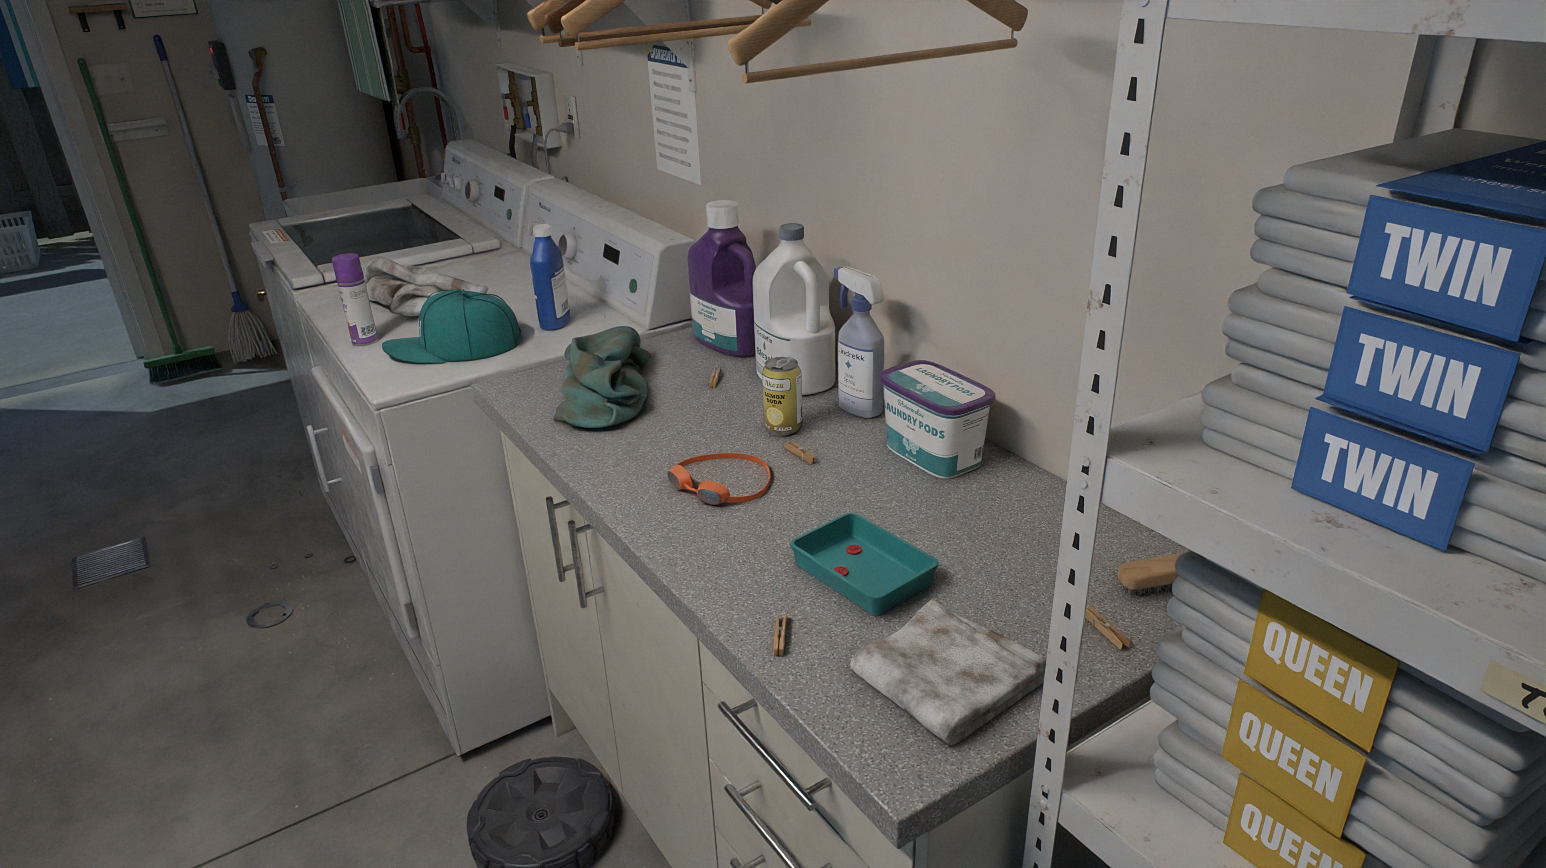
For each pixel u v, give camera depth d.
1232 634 0.867
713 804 1.523
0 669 2.620
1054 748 0.985
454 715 2.199
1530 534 0.642
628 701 1.754
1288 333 0.746
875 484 1.522
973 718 1.055
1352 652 0.759
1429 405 0.671
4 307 5.243
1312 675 0.796
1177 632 0.947
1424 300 0.656
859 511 1.455
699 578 1.321
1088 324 0.798
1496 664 0.603
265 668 2.586
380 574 2.322
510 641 2.209
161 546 3.124
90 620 2.795
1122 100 0.714
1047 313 1.455
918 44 1.523
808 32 1.742
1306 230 0.724
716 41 1.999
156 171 4.185
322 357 2.278
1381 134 1.006
